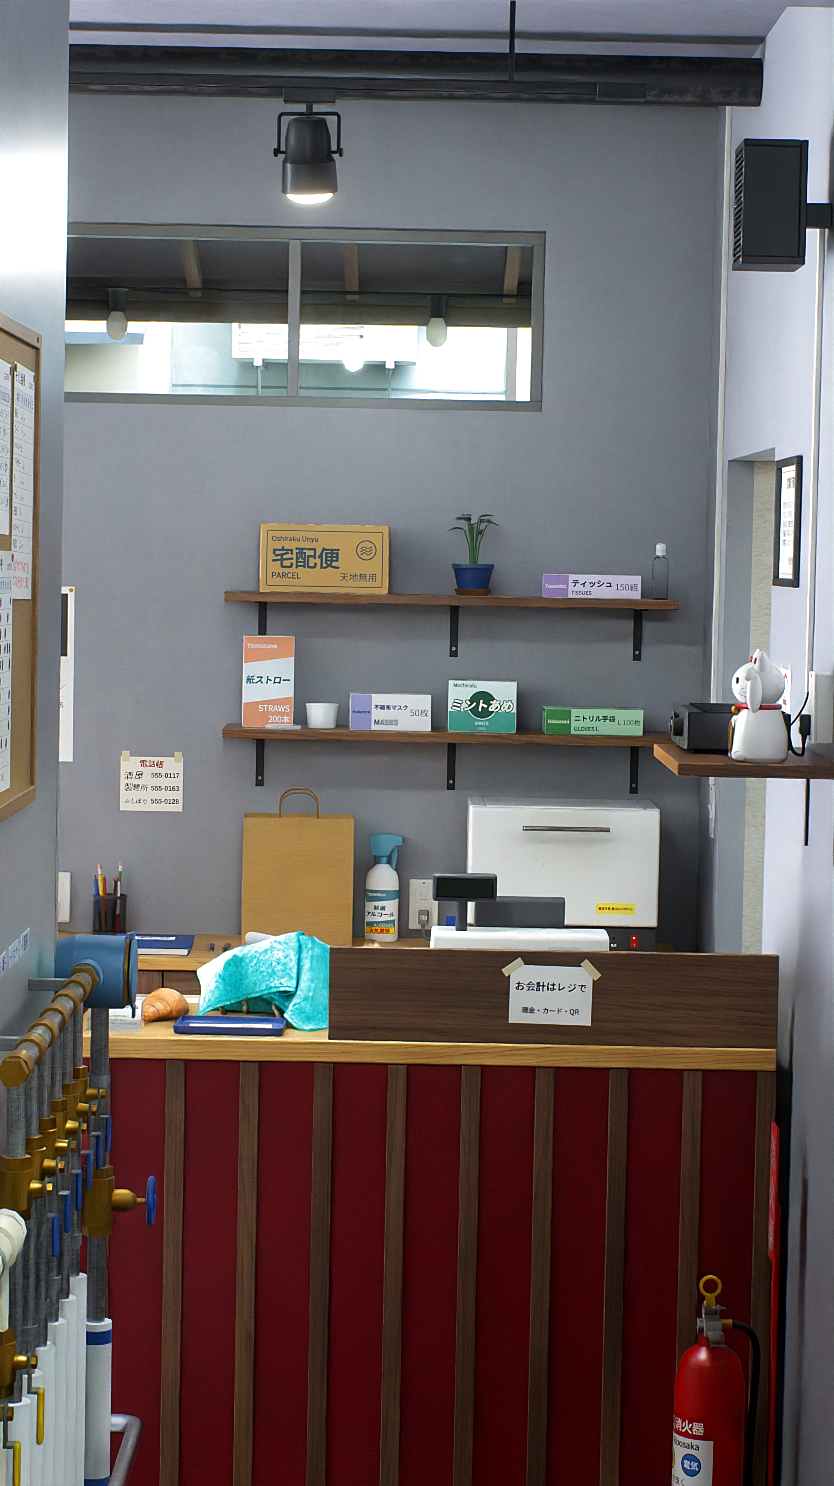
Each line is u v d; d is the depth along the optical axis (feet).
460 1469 18.922
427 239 24.984
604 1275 18.888
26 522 13.542
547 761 25.080
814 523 18.202
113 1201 15.283
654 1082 18.820
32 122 13.784
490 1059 18.771
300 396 25.058
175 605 25.003
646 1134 18.838
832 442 17.595
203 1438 18.942
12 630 13.183
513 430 24.926
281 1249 18.876
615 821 23.943
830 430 17.690
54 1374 12.923
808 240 18.854
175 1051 18.765
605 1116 18.832
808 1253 17.922
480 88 18.057
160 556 24.980
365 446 24.932
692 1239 18.843
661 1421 18.940
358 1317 18.900
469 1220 18.834
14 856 13.672
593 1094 18.824
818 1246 17.503
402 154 24.799
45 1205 12.010
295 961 19.457
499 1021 18.771
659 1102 18.827
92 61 21.513
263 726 24.632
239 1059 18.770
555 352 24.891
